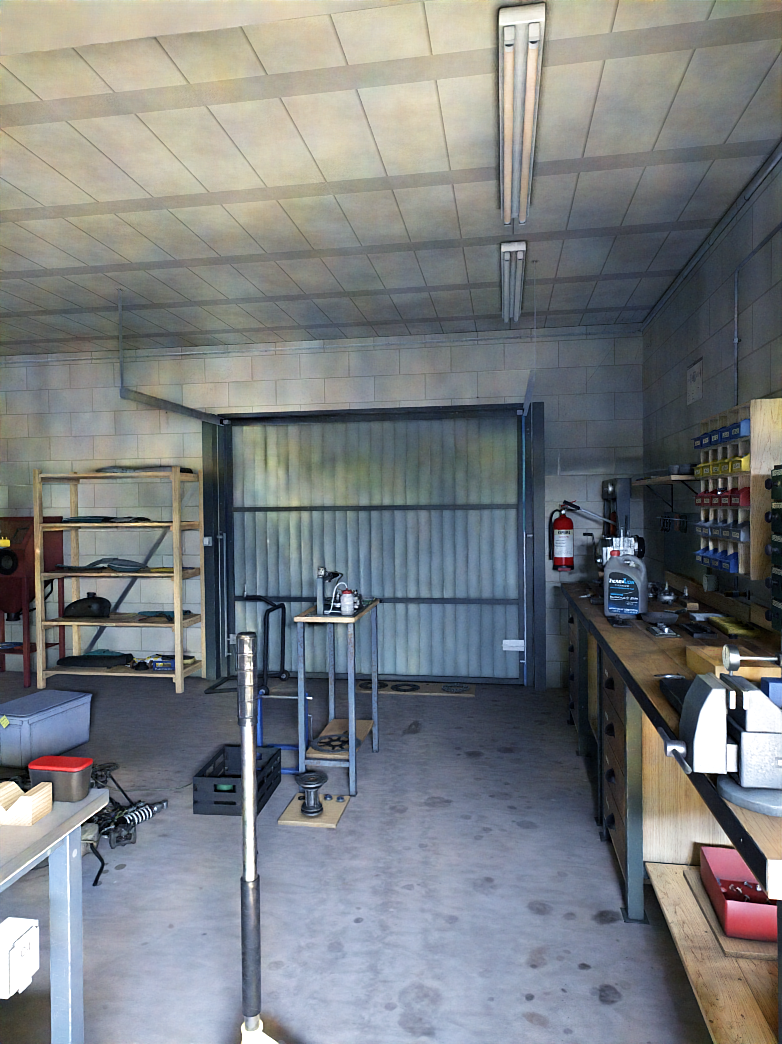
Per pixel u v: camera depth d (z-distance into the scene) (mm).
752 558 2376
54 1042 1255
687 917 1992
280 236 3346
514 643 5262
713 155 2623
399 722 4414
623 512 4438
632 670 2026
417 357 5318
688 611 3227
